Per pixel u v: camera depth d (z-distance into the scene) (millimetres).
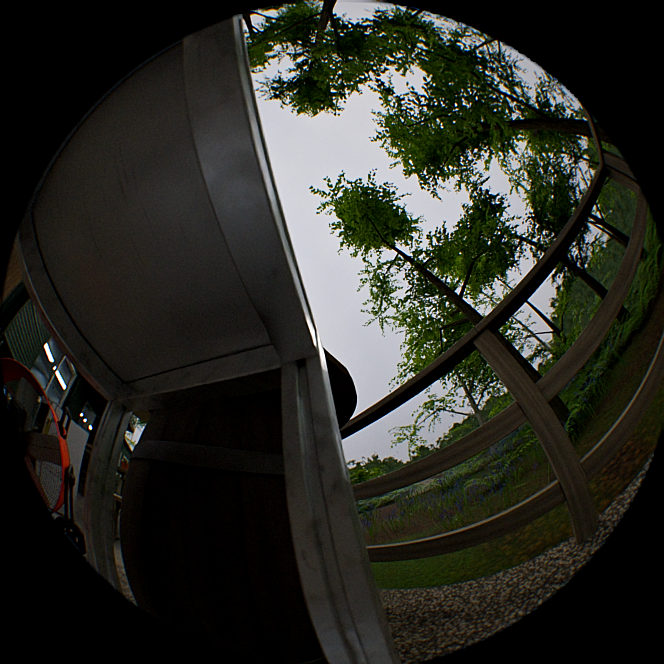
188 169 86
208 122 50
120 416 176
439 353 6145
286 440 128
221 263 145
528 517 252
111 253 98
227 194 85
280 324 154
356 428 1059
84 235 68
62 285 75
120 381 194
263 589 100
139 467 186
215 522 160
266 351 204
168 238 116
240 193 87
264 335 205
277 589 107
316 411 143
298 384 166
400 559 461
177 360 201
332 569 63
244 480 235
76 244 66
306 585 51
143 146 53
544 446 340
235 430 302
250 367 190
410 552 461
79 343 120
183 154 76
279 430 355
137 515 112
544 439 351
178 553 94
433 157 3786
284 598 97
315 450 126
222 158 70
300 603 96
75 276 84
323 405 146
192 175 91
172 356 195
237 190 85
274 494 240
